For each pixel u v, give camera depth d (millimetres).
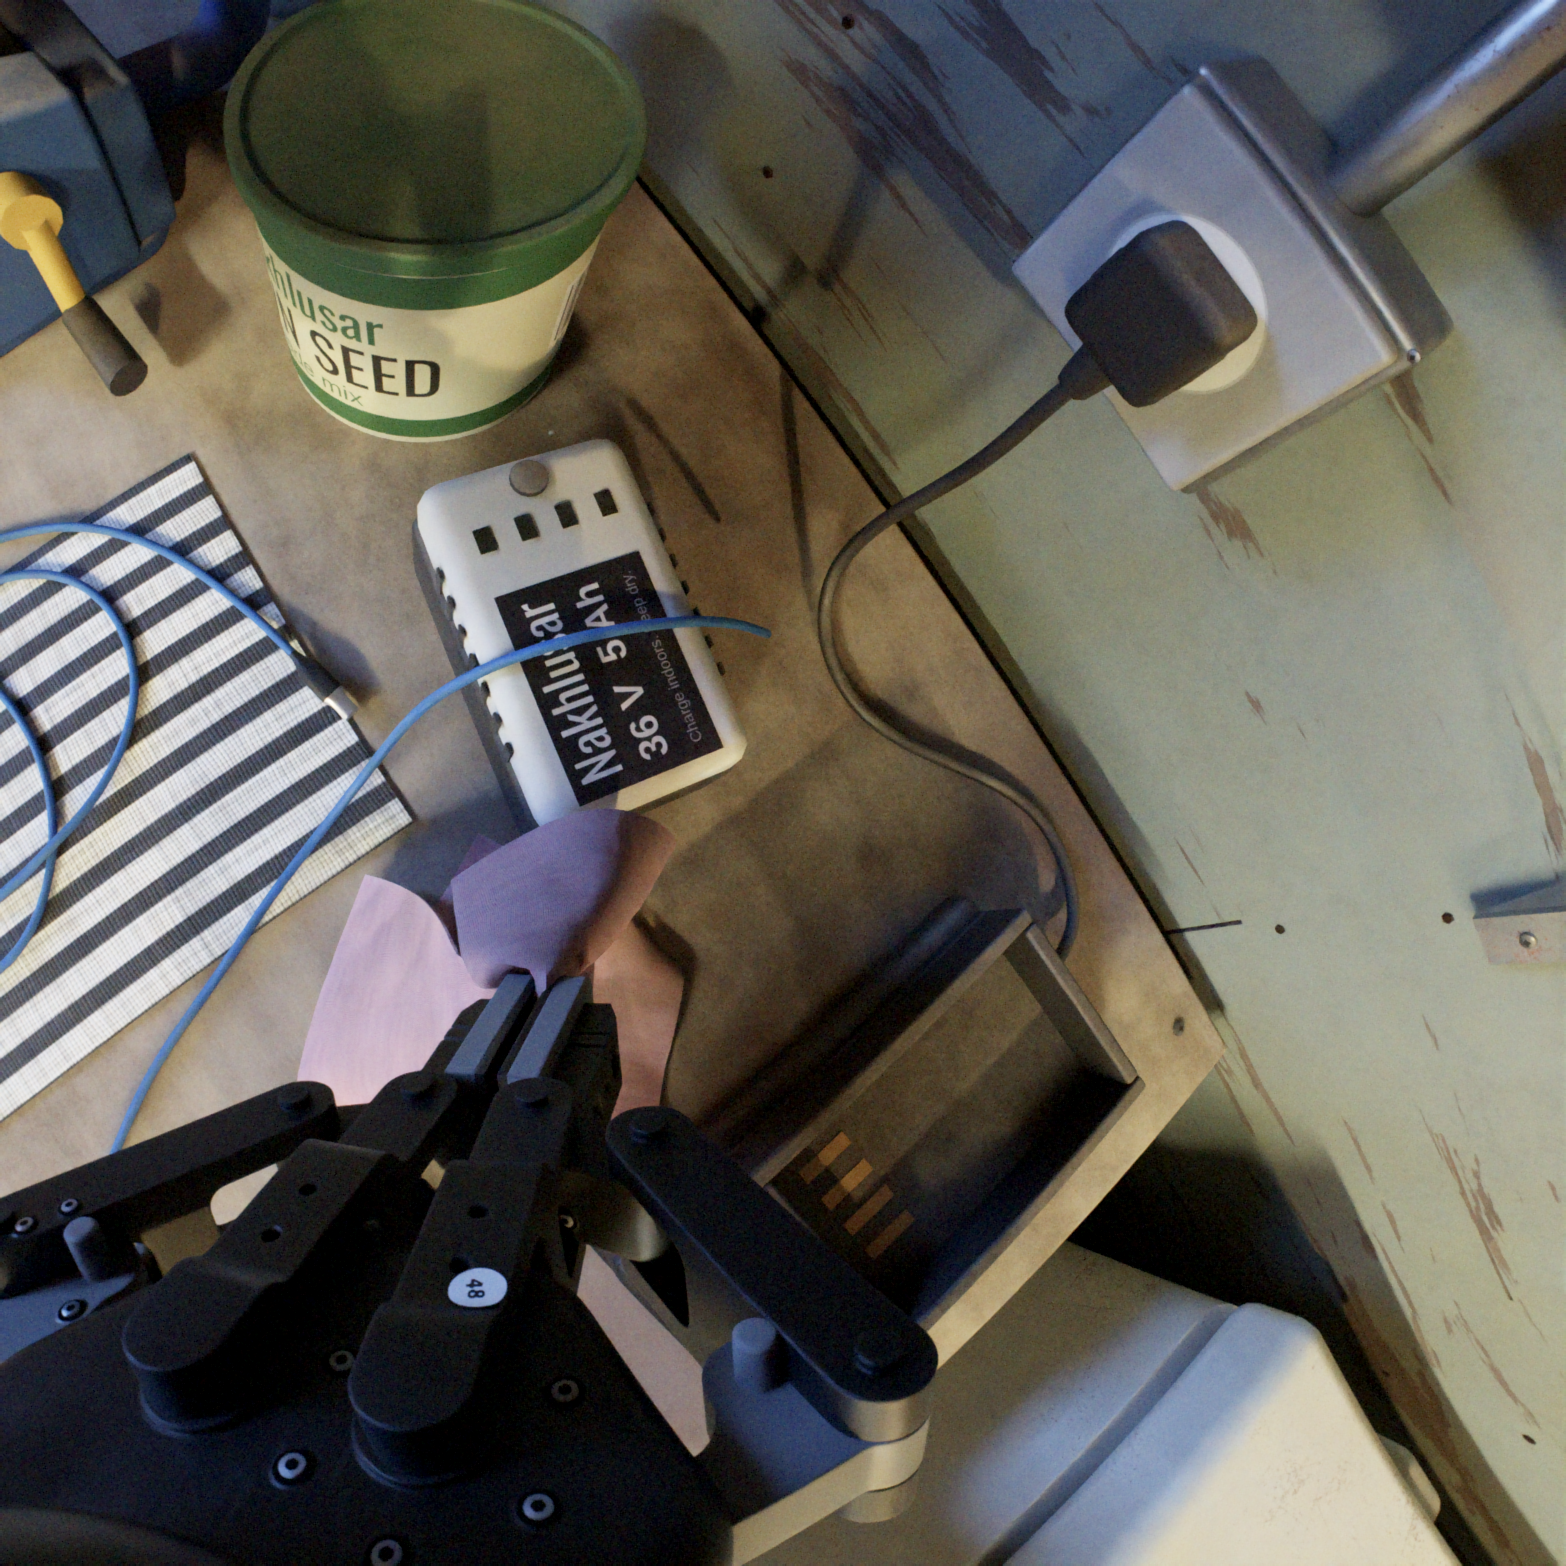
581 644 281
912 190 313
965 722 400
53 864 267
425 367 285
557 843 198
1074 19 221
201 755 294
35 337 290
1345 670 283
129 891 278
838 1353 82
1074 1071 356
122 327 304
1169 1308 421
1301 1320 357
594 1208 119
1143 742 384
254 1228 89
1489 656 239
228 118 208
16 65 215
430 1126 119
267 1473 64
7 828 265
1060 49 230
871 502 404
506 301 264
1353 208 174
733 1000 346
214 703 299
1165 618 342
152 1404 67
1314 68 179
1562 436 184
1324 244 173
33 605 279
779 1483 73
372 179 222
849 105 307
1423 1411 469
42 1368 71
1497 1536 481
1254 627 314
